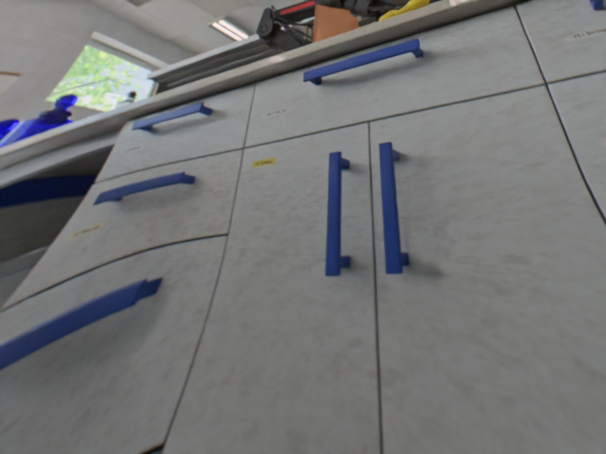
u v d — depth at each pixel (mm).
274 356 476
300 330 472
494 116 498
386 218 454
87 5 3640
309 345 460
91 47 3732
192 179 705
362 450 407
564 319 371
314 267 502
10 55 3096
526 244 403
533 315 379
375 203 511
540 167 437
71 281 724
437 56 597
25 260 956
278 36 1065
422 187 492
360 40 668
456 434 380
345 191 543
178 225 666
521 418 366
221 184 670
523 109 485
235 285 547
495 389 375
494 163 465
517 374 372
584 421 354
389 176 484
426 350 404
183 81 2228
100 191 837
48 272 767
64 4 3474
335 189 511
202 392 507
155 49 4171
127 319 618
